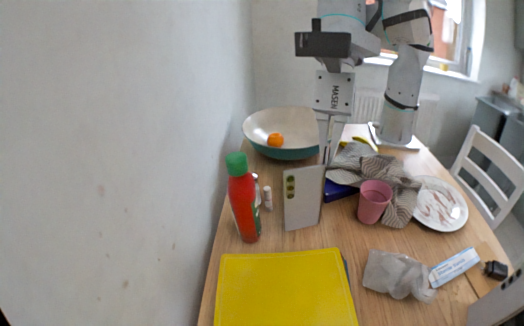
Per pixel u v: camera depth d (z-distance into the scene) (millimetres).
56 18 58
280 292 270
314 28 231
